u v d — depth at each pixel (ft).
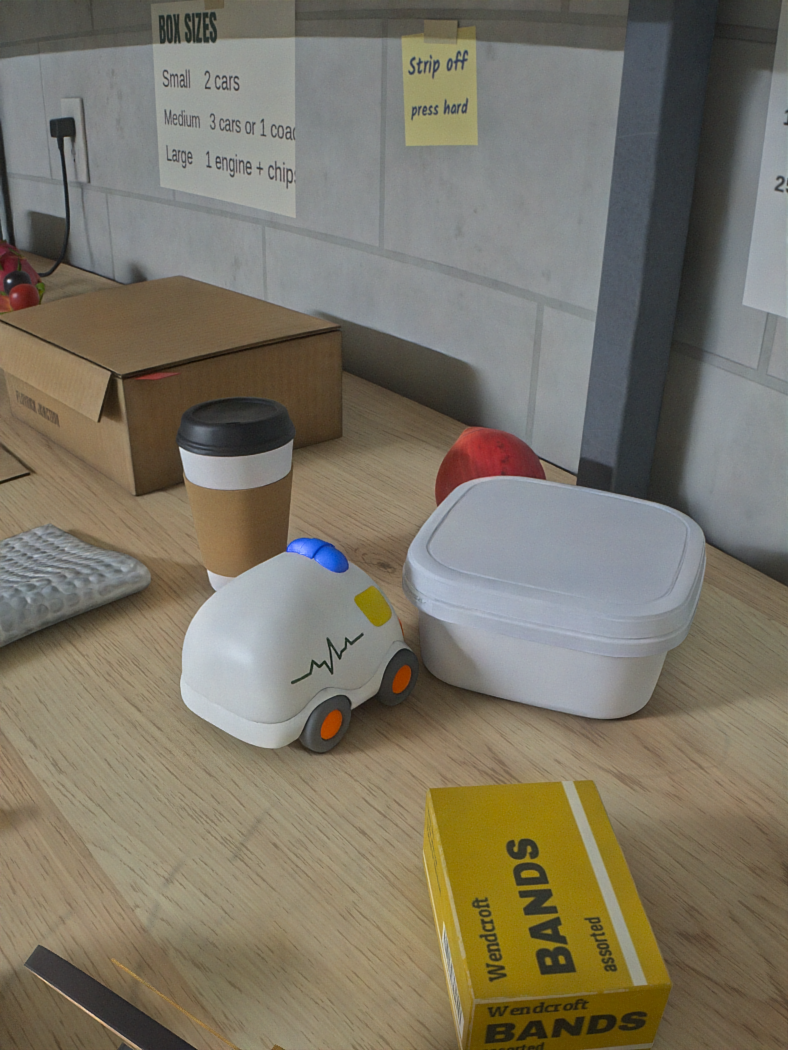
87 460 2.427
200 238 3.372
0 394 2.881
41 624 1.881
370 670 1.602
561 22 1.829
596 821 1.307
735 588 2.035
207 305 2.495
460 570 1.580
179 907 1.372
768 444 1.987
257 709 1.521
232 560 1.868
